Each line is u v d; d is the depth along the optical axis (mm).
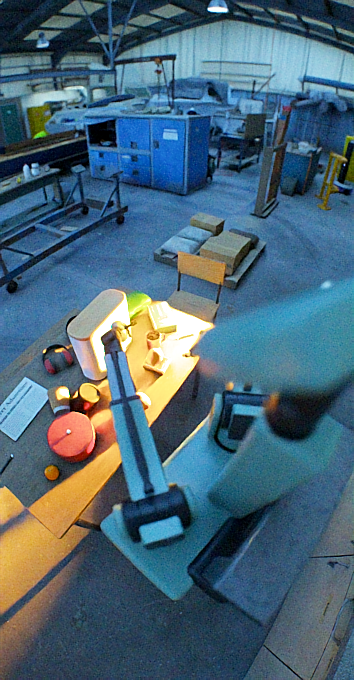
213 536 584
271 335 159
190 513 503
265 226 4252
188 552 556
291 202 5170
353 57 7800
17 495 909
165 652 903
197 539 579
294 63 9229
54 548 1282
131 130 4712
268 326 161
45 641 883
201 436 786
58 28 7866
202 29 9933
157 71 6811
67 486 960
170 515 485
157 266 3340
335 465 470
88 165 7046
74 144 5646
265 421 315
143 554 549
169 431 1890
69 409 1170
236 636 960
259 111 7923
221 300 2910
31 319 2659
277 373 161
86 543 1326
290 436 295
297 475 305
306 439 295
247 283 3135
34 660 792
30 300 2869
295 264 3470
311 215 4746
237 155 6887
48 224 4246
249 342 173
